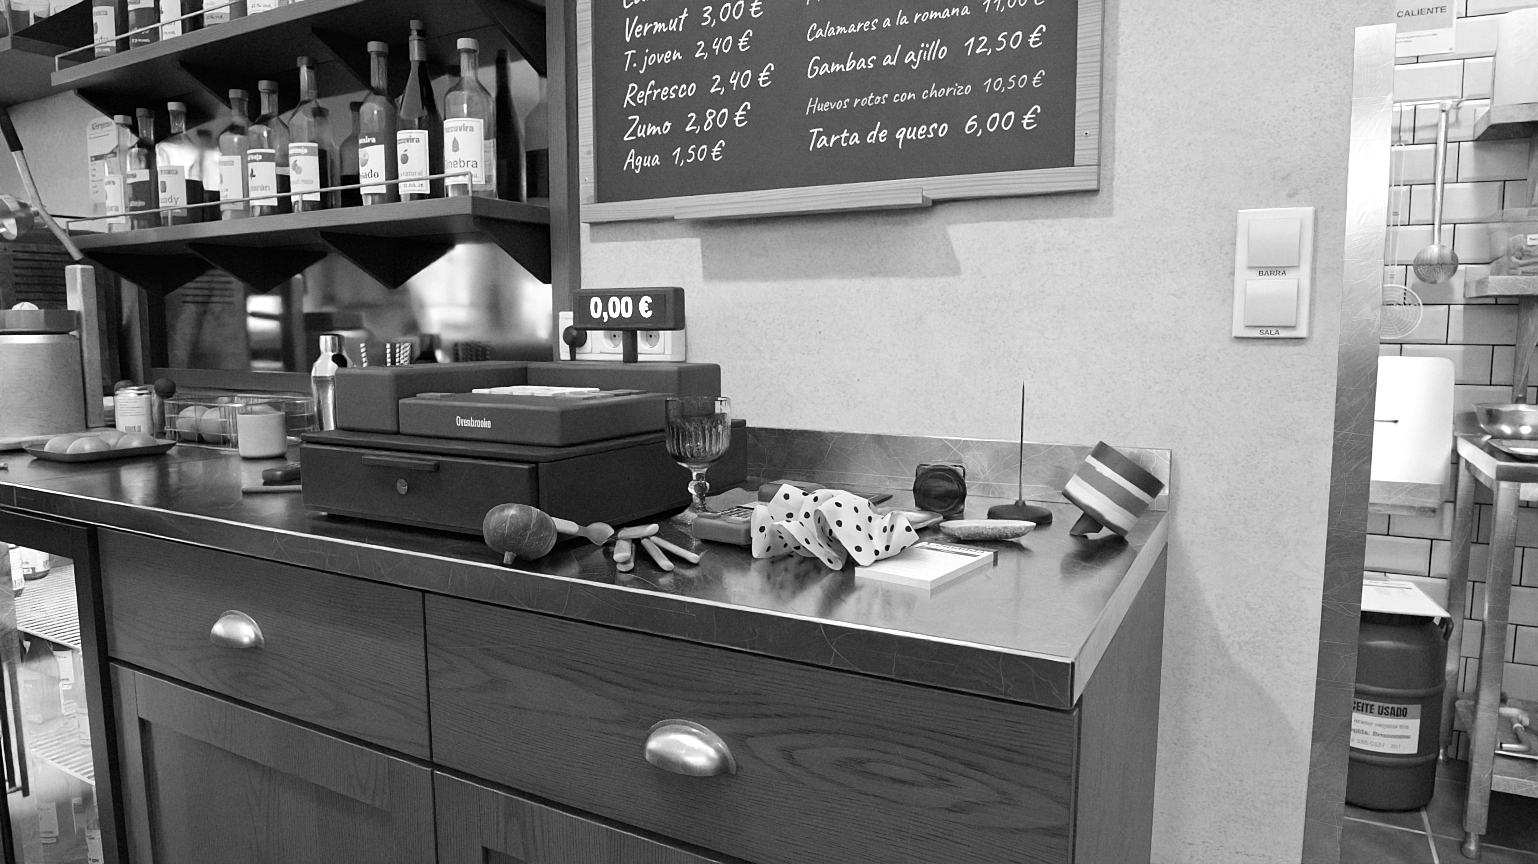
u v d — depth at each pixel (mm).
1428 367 2428
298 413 2029
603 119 1568
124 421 1902
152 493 1345
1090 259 1235
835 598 829
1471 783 2003
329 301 1950
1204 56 1147
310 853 1191
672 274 1550
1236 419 1170
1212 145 1153
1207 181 1160
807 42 1380
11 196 1820
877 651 749
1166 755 1249
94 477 1488
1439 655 2183
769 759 832
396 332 1862
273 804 1220
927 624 756
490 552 997
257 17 1669
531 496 995
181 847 1346
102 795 1405
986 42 1257
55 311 1850
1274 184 1125
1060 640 716
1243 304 1146
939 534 1082
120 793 1401
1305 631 1155
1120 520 1033
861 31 1339
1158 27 1168
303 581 1127
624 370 1268
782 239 1448
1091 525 1068
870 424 1408
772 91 1415
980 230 1301
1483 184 2338
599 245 1616
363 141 1669
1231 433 1175
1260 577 1174
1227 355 1168
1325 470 1128
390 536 1072
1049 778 712
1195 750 1231
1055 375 1272
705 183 1486
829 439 1426
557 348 1639
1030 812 722
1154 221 1193
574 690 934
